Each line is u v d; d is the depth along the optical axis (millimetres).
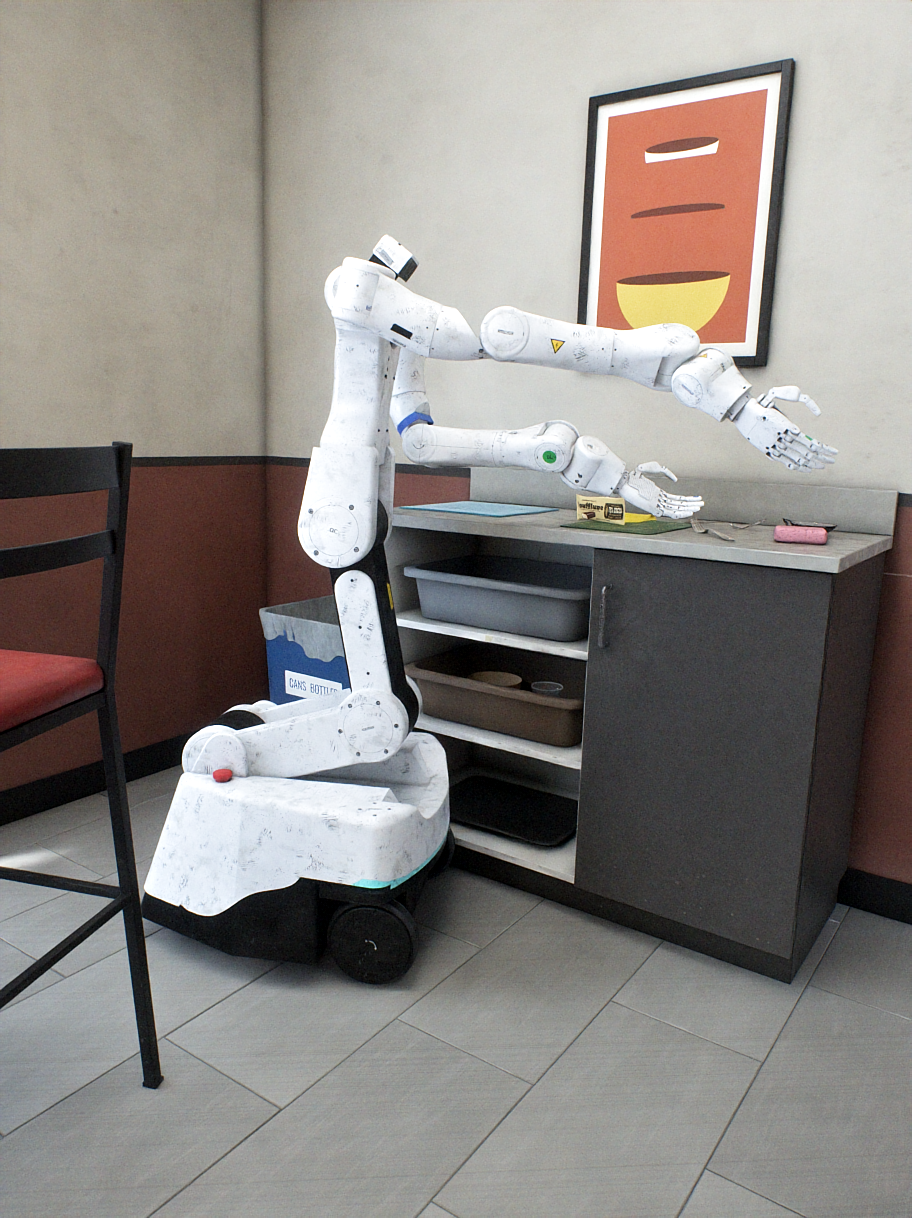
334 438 1832
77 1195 1357
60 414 2545
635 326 2350
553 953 2025
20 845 2455
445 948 2032
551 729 2203
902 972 1992
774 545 1821
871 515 2088
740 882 1889
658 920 2088
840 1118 1558
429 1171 1421
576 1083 1623
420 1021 1779
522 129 2462
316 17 2794
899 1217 1363
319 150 2861
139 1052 1671
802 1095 1610
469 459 1992
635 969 1973
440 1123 1520
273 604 3273
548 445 1890
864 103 1996
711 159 2184
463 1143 1479
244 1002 1821
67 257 2499
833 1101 1598
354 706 1928
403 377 2042
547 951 2032
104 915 1431
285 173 2953
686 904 1966
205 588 3050
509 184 2508
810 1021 1815
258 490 3183
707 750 1888
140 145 2632
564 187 2418
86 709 1372
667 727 1932
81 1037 1703
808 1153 1480
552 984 1911
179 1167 1414
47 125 2404
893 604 2109
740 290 2189
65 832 2539
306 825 1829
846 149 2029
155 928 2075
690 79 2173
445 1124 1518
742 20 2112
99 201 2553
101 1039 1699
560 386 2508
